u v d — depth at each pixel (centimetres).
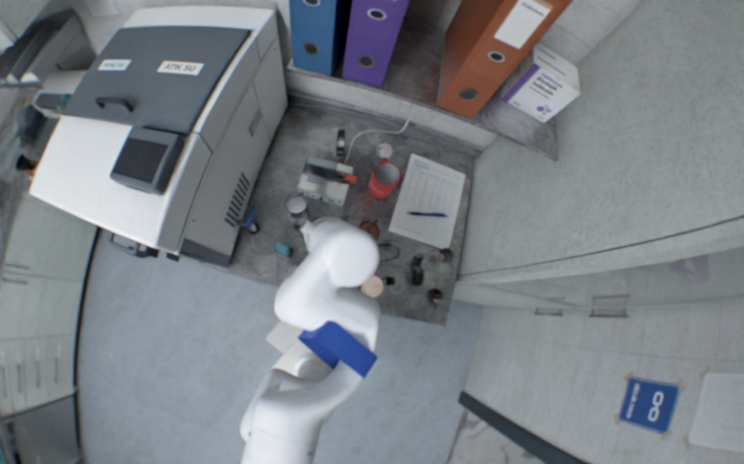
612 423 63.4
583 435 72.7
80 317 132.7
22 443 45.4
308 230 42.7
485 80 38.5
